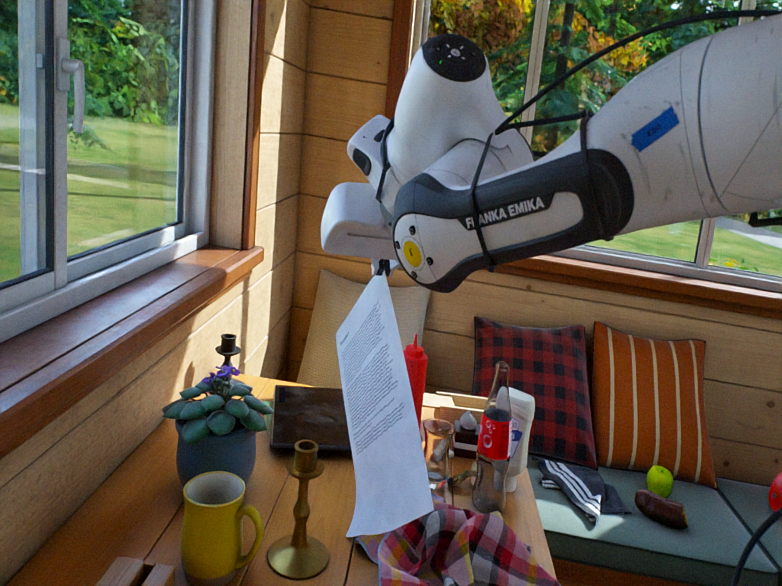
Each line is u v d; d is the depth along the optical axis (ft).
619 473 6.582
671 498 6.271
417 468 2.718
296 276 7.387
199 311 4.250
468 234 1.852
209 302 4.427
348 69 6.952
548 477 6.115
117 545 2.825
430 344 7.404
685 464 6.543
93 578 2.619
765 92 1.339
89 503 3.072
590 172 1.564
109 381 3.216
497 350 6.935
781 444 7.294
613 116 1.587
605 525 5.611
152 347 3.684
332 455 3.819
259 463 3.620
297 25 6.385
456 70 2.034
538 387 6.691
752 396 7.226
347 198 2.555
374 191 2.613
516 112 2.037
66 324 3.091
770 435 7.286
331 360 6.794
